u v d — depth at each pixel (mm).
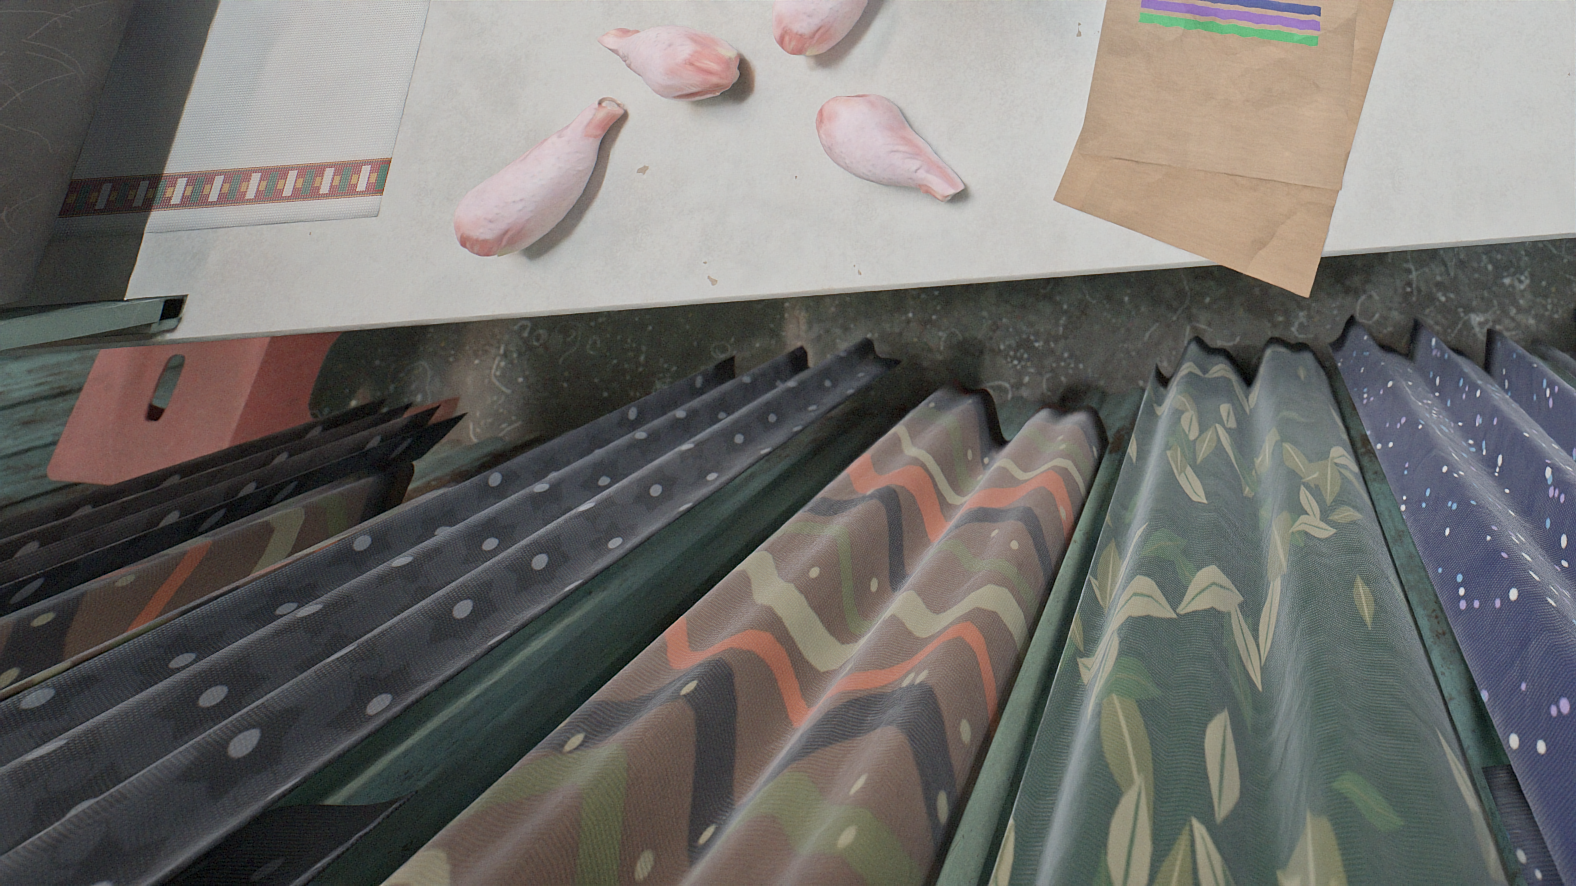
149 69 337
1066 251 312
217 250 315
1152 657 258
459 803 425
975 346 1023
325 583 362
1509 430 413
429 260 313
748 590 323
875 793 210
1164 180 319
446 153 326
